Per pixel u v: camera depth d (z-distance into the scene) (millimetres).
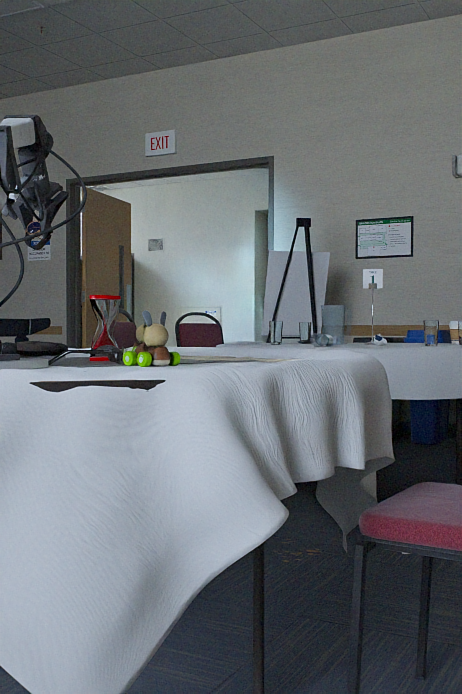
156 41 6416
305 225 5322
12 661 1098
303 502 3678
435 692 1746
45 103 7730
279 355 2162
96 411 1123
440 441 5621
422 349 3241
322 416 1319
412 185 6044
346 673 1842
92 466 1123
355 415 1384
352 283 6285
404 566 2681
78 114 7542
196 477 1166
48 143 1806
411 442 5667
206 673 1841
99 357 1768
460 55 5857
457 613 2234
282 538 3040
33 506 1094
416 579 2540
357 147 6244
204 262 12828
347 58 6269
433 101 5957
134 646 1150
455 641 2032
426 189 5994
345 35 6270
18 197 1763
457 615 2219
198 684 1783
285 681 1799
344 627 2128
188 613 2232
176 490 1176
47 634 1098
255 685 1678
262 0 5617
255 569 1673
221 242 12673
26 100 7844
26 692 1743
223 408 1175
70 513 1104
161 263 13219
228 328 12643
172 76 7038
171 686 1773
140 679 1809
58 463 1108
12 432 1086
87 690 1119
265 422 1227
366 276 4063
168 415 1164
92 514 1115
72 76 7300
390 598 2359
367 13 5839
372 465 1880
